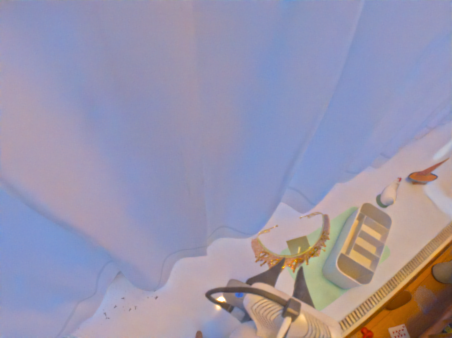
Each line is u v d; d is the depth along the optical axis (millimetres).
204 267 635
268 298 193
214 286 610
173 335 541
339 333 182
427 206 745
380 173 812
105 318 551
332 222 710
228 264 642
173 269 629
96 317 550
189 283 611
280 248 668
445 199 762
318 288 608
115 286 595
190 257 648
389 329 967
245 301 206
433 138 921
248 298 203
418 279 1086
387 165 832
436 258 1031
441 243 781
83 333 528
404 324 977
